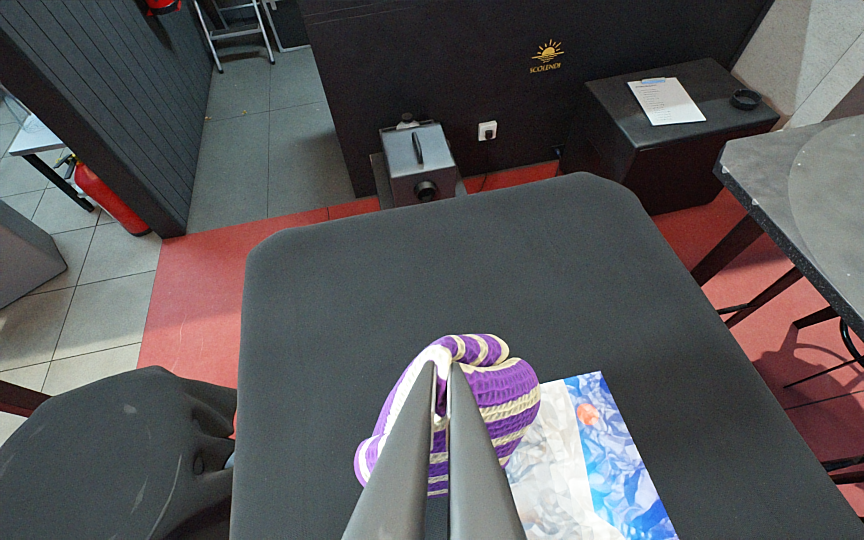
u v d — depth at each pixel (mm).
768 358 1546
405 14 1444
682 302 594
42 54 1392
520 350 576
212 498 780
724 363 538
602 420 515
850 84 1467
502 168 2196
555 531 454
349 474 502
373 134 1842
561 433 510
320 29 1428
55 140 1884
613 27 1646
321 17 1397
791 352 1552
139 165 1823
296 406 552
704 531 446
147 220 1965
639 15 1626
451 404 152
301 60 2977
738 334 1606
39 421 803
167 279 1949
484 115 1880
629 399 529
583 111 1812
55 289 1962
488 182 2161
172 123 2209
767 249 1814
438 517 470
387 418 259
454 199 740
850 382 1478
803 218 669
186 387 892
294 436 531
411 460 124
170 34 2410
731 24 1745
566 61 1732
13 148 1872
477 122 1905
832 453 1357
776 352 1556
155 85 2111
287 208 2156
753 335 1600
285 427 536
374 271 668
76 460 754
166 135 2117
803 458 468
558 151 2124
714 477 473
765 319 1633
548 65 1730
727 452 487
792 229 659
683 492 467
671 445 495
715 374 536
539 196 726
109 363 1724
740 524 447
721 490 466
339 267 677
